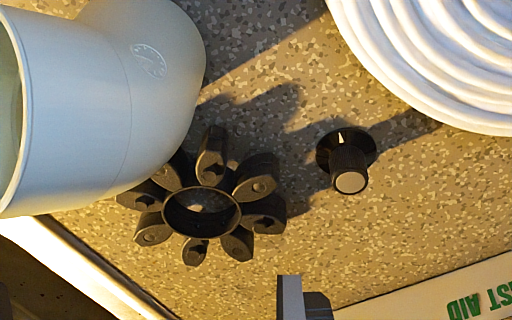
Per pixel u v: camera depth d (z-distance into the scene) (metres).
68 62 0.136
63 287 0.636
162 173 0.246
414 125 0.249
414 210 0.287
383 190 0.278
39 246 0.319
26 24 0.132
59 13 0.219
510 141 0.253
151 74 0.166
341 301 0.347
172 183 0.250
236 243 0.278
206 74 0.236
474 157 0.261
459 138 0.253
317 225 0.299
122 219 0.302
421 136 0.253
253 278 0.334
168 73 0.176
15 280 0.632
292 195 0.284
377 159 0.264
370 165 0.265
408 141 0.256
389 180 0.273
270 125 0.253
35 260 0.603
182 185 0.251
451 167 0.266
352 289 0.337
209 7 0.215
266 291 0.343
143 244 0.281
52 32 0.138
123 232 0.310
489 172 0.267
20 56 0.123
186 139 0.261
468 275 0.309
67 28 0.145
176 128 0.179
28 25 0.132
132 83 0.157
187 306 0.358
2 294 0.138
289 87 0.238
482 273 0.304
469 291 0.301
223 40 0.224
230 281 0.337
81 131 0.137
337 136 0.252
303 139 0.258
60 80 0.132
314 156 0.265
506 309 0.279
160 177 0.248
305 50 0.226
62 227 0.310
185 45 0.199
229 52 0.228
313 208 0.290
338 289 0.338
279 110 0.247
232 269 0.329
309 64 0.230
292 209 0.291
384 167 0.268
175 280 0.339
